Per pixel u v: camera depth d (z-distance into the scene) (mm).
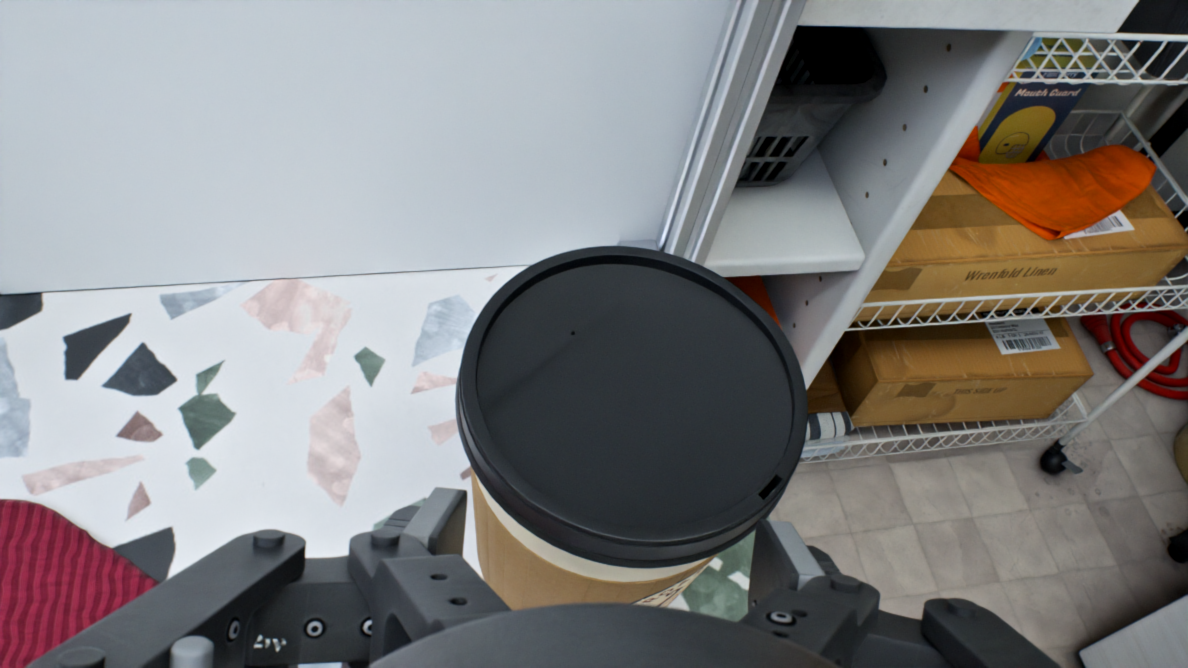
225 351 390
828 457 1386
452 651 69
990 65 516
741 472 227
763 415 238
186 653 111
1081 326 1628
